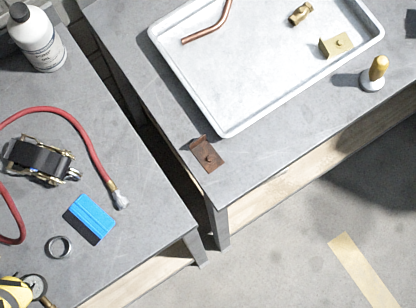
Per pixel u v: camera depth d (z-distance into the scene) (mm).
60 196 1546
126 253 1508
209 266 2367
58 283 1496
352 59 1604
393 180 2421
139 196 1539
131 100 2239
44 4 1569
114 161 1562
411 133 2462
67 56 1632
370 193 2412
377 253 2358
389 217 2388
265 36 1622
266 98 1583
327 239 2376
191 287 2351
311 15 1632
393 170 2430
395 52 1605
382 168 2433
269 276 2352
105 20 1652
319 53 1606
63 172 1506
